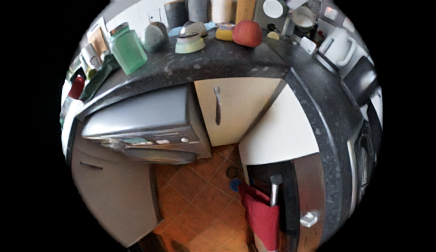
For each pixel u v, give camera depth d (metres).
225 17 0.331
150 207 0.462
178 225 0.531
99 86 0.122
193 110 0.234
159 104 0.176
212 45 0.176
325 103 0.117
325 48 0.197
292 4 0.112
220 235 0.508
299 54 0.221
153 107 0.173
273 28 0.355
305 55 0.235
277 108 0.265
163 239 0.376
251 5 0.220
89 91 0.101
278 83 0.232
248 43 0.149
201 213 0.637
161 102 0.179
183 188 0.749
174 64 0.138
